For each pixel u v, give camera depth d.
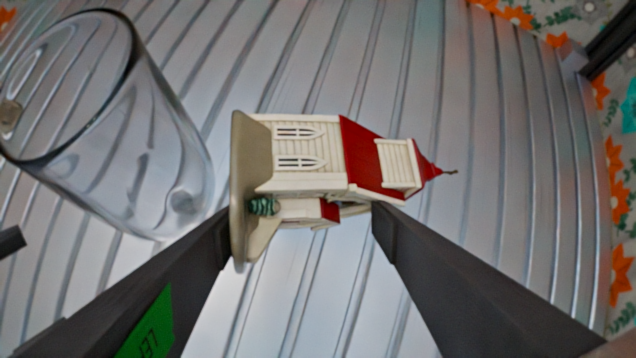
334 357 0.248
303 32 0.345
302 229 0.271
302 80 0.321
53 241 0.243
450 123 0.320
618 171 0.306
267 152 0.108
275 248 0.264
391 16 0.368
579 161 0.326
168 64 0.318
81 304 0.228
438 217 0.284
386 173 0.129
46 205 0.254
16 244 0.107
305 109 0.323
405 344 0.244
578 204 0.307
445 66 0.347
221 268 0.097
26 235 0.241
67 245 0.244
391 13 0.370
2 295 0.215
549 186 0.308
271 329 0.242
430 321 0.066
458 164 0.304
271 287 0.253
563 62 0.384
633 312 0.217
